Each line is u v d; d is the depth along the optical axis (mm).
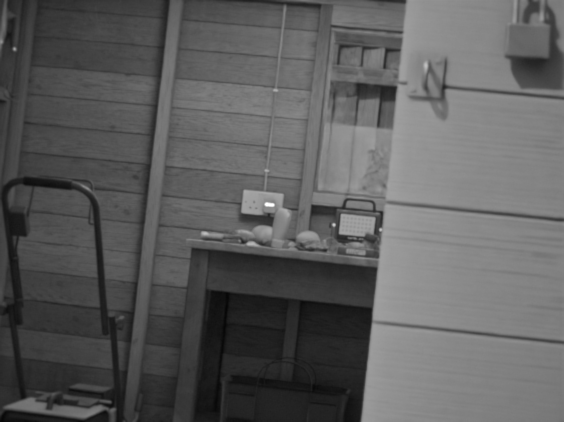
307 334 4845
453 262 1205
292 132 4879
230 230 4892
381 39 5011
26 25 4968
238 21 4920
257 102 4899
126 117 4954
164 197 4926
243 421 4416
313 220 4858
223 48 4922
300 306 4823
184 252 4910
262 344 4863
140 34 4961
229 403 4412
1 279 4941
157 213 4883
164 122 4891
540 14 1189
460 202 1206
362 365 4817
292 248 4356
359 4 4824
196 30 4937
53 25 5002
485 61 1208
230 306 4882
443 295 1205
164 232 4921
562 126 1198
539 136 1200
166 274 4914
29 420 3960
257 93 4901
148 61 4953
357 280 4232
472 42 1210
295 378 4843
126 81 4960
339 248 4259
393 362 1207
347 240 4644
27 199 4987
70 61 4989
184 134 4926
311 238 4649
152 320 4914
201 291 4279
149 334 4913
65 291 4956
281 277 4261
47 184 3752
